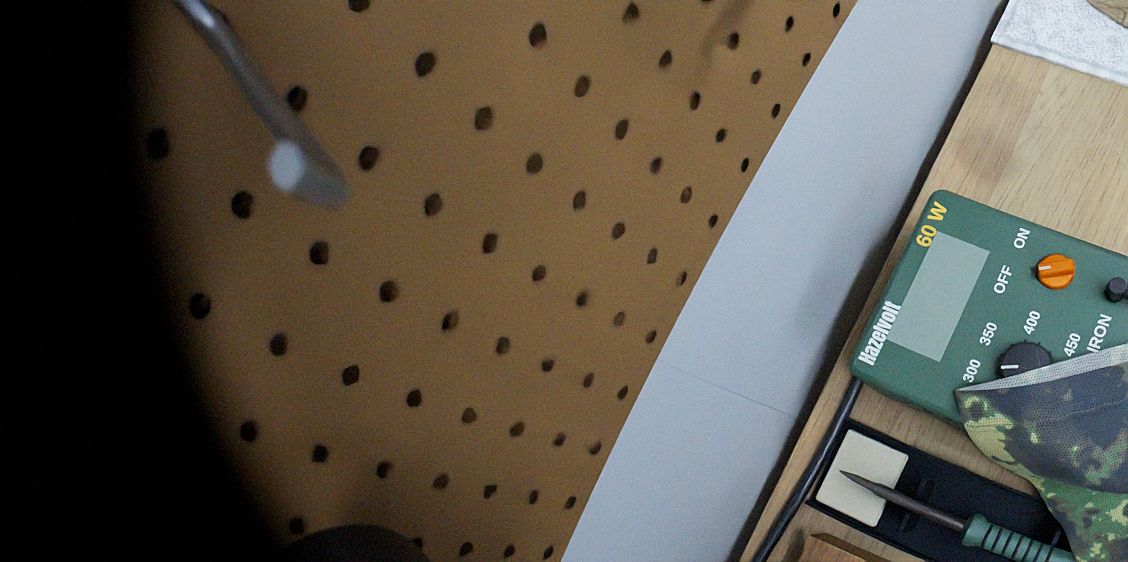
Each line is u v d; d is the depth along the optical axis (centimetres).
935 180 53.6
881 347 40.2
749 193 35.2
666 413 32.2
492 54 15.9
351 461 12.3
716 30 24.9
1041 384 37.4
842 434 44.3
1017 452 37.1
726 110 26.9
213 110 8.5
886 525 41.2
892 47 46.5
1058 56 57.8
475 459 17.1
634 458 30.1
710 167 26.9
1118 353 38.9
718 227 28.5
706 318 34.2
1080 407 37.3
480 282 16.8
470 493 16.9
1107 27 58.9
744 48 26.9
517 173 17.6
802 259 43.0
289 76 10.3
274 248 10.2
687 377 33.4
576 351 21.5
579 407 22.0
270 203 10.1
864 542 40.9
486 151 16.3
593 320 22.1
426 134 14.3
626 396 24.7
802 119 38.3
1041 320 40.6
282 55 10.0
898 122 51.3
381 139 13.0
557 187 19.3
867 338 40.5
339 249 12.1
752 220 36.2
